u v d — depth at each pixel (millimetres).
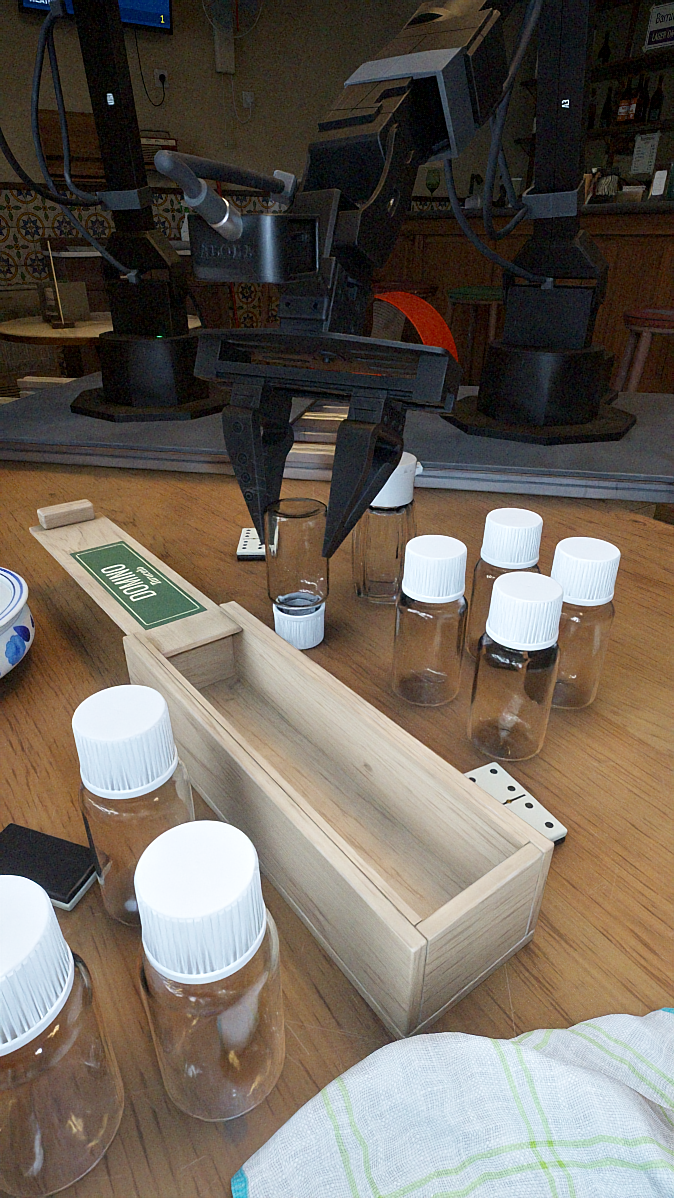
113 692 230
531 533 363
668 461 638
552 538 570
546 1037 210
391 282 3347
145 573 405
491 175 498
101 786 218
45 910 156
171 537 572
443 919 197
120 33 664
